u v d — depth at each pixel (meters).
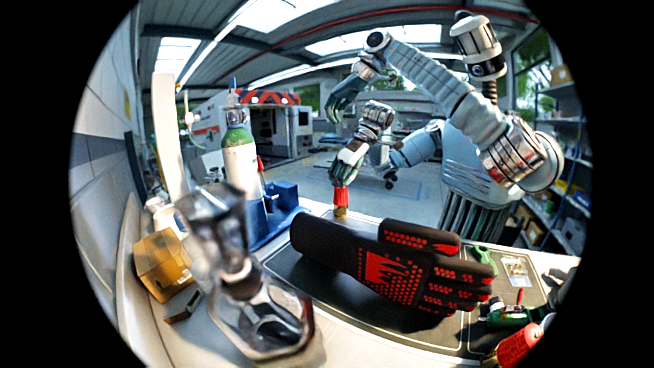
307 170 4.067
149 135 5.918
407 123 5.270
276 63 4.901
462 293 0.148
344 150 0.400
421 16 1.990
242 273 0.094
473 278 0.138
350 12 2.212
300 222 0.304
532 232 0.987
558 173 0.124
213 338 0.144
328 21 2.577
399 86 16.368
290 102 4.722
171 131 0.395
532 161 0.123
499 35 1.597
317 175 3.693
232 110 0.313
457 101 0.187
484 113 0.162
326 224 0.282
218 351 0.128
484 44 0.260
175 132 0.408
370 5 1.942
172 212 0.381
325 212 0.512
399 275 0.201
